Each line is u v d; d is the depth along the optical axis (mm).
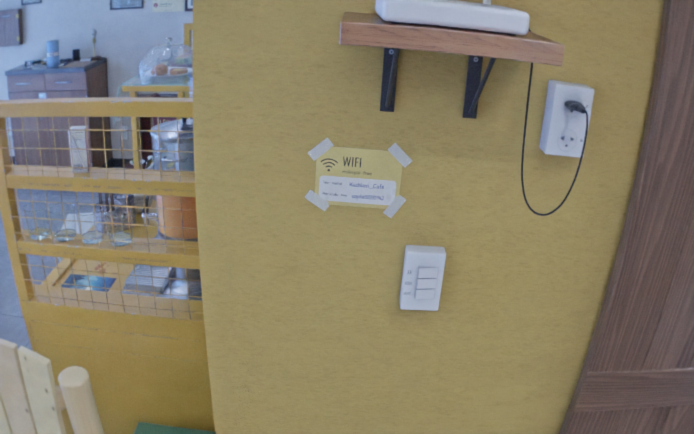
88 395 1187
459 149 977
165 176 1413
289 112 957
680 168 929
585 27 881
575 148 931
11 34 4595
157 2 4595
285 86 938
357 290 1094
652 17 865
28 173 1383
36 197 4489
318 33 901
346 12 868
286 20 893
